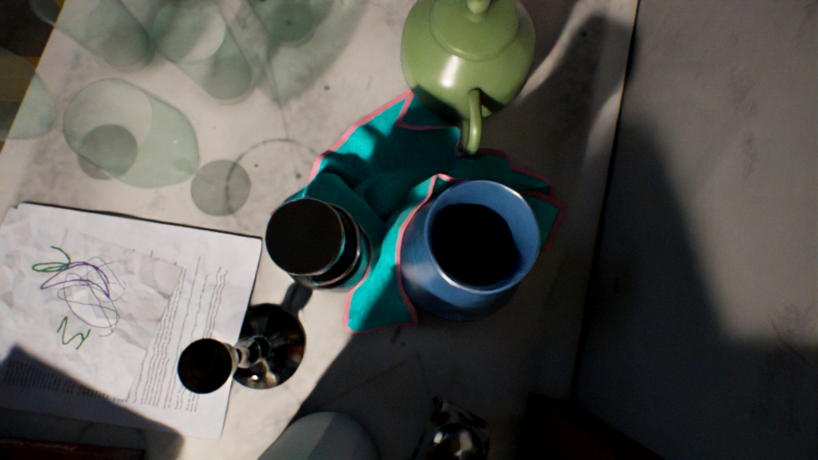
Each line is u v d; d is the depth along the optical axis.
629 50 0.558
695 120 0.369
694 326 0.308
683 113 0.391
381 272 0.421
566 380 0.473
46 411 0.454
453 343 0.477
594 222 0.504
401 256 0.392
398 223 0.407
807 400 0.213
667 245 0.366
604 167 0.515
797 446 0.212
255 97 0.519
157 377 0.462
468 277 0.481
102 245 0.483
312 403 0.463
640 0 0.561
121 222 0.486
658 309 0.357
